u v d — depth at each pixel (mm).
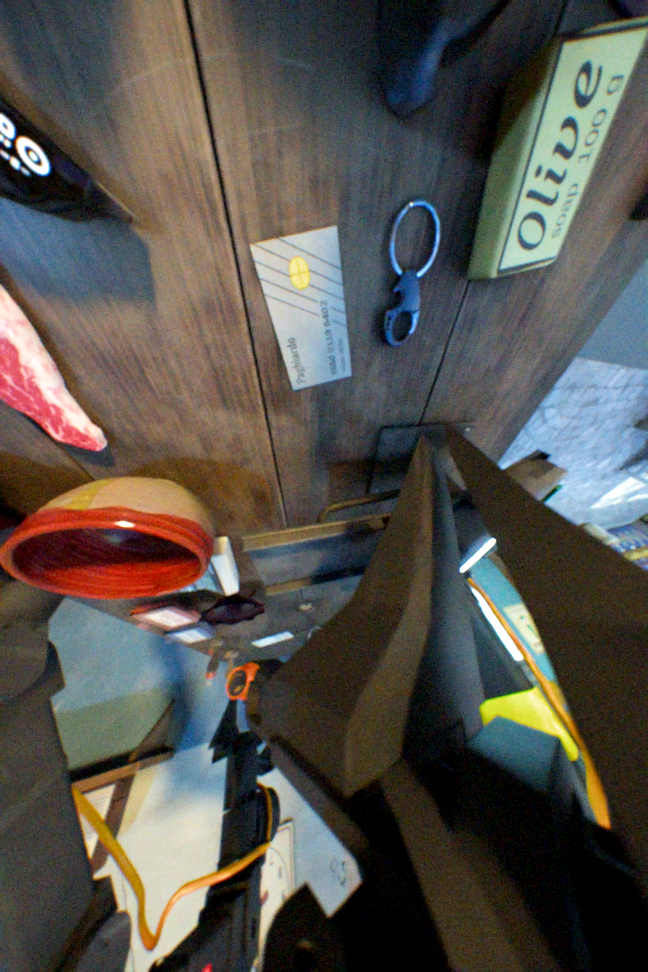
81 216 101
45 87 81
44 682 205
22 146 80
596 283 175
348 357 168
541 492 171
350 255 130
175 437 181
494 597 2969
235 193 106
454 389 212
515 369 213
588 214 143
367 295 146
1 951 151
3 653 186
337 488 272
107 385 146
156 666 908
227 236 115
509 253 126
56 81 80
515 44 96
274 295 134
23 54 76
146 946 236
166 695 844
